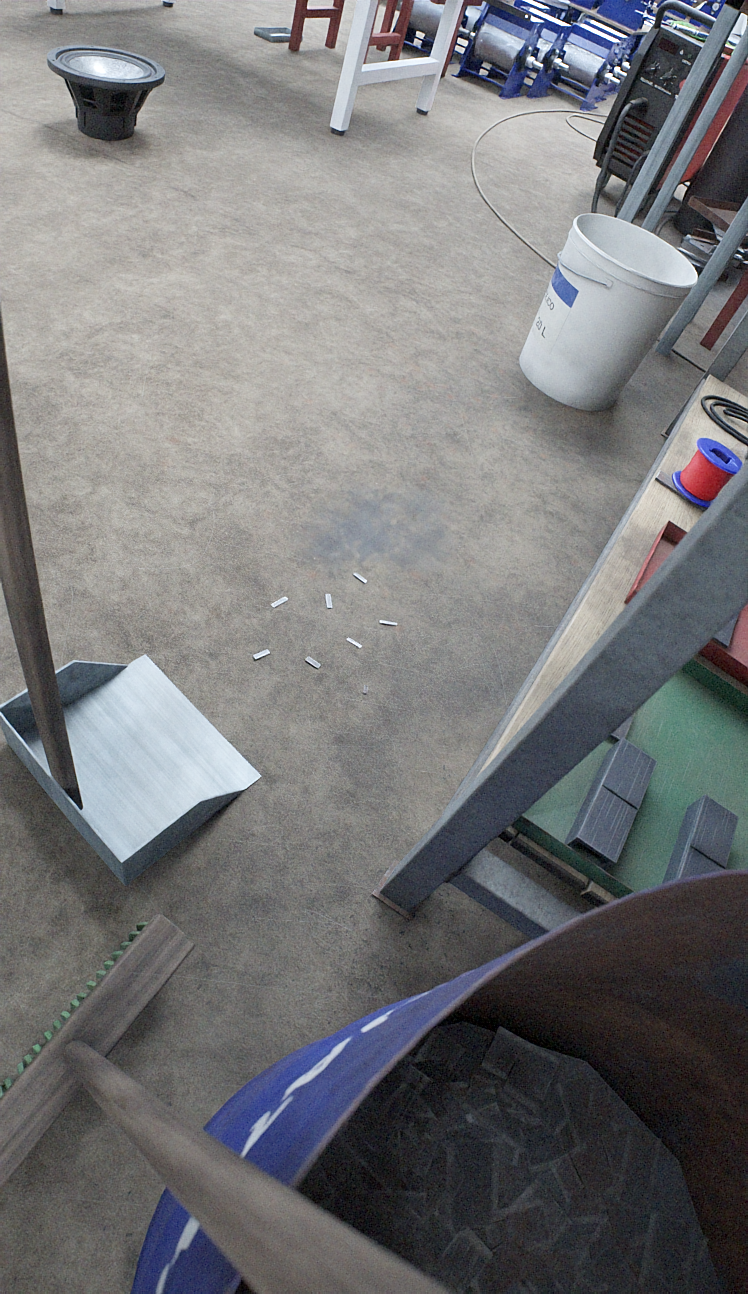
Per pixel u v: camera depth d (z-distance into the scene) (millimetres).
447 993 297
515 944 889
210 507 1177
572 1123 655
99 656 968
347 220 1952
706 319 2250
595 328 1488
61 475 1134
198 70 2483
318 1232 143
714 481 1166
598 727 495
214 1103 700
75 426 1205
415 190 2226
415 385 1535
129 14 2750
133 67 1880
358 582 1167
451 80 3306
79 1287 577
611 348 1516
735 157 2461
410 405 1486
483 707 1090
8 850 791
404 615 1153
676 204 3012
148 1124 274
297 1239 143
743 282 1925
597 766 832
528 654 1175
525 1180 620
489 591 1233
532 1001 627
